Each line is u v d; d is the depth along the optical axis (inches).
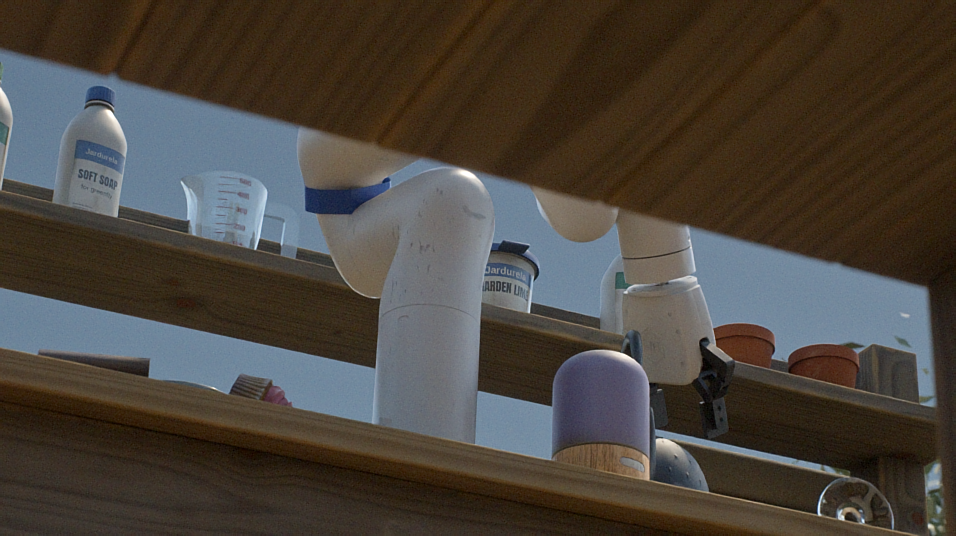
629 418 71.49
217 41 26.30
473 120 27.82
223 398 64.05
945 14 25.15
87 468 62.66
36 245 84.64
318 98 27.46
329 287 87.16
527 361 93.25
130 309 89.85
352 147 75.32
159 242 84.24
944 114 27.24
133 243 84.16
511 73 26.72
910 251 30.77
